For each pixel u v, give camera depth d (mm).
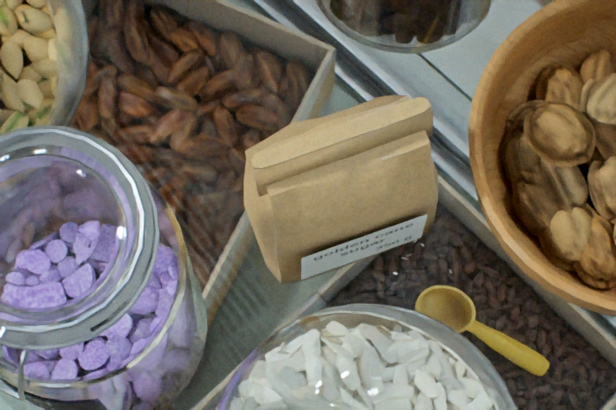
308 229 704
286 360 710
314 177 682
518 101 786
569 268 763
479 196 733
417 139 685
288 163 669
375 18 794
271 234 710
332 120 690
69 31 752
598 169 765
